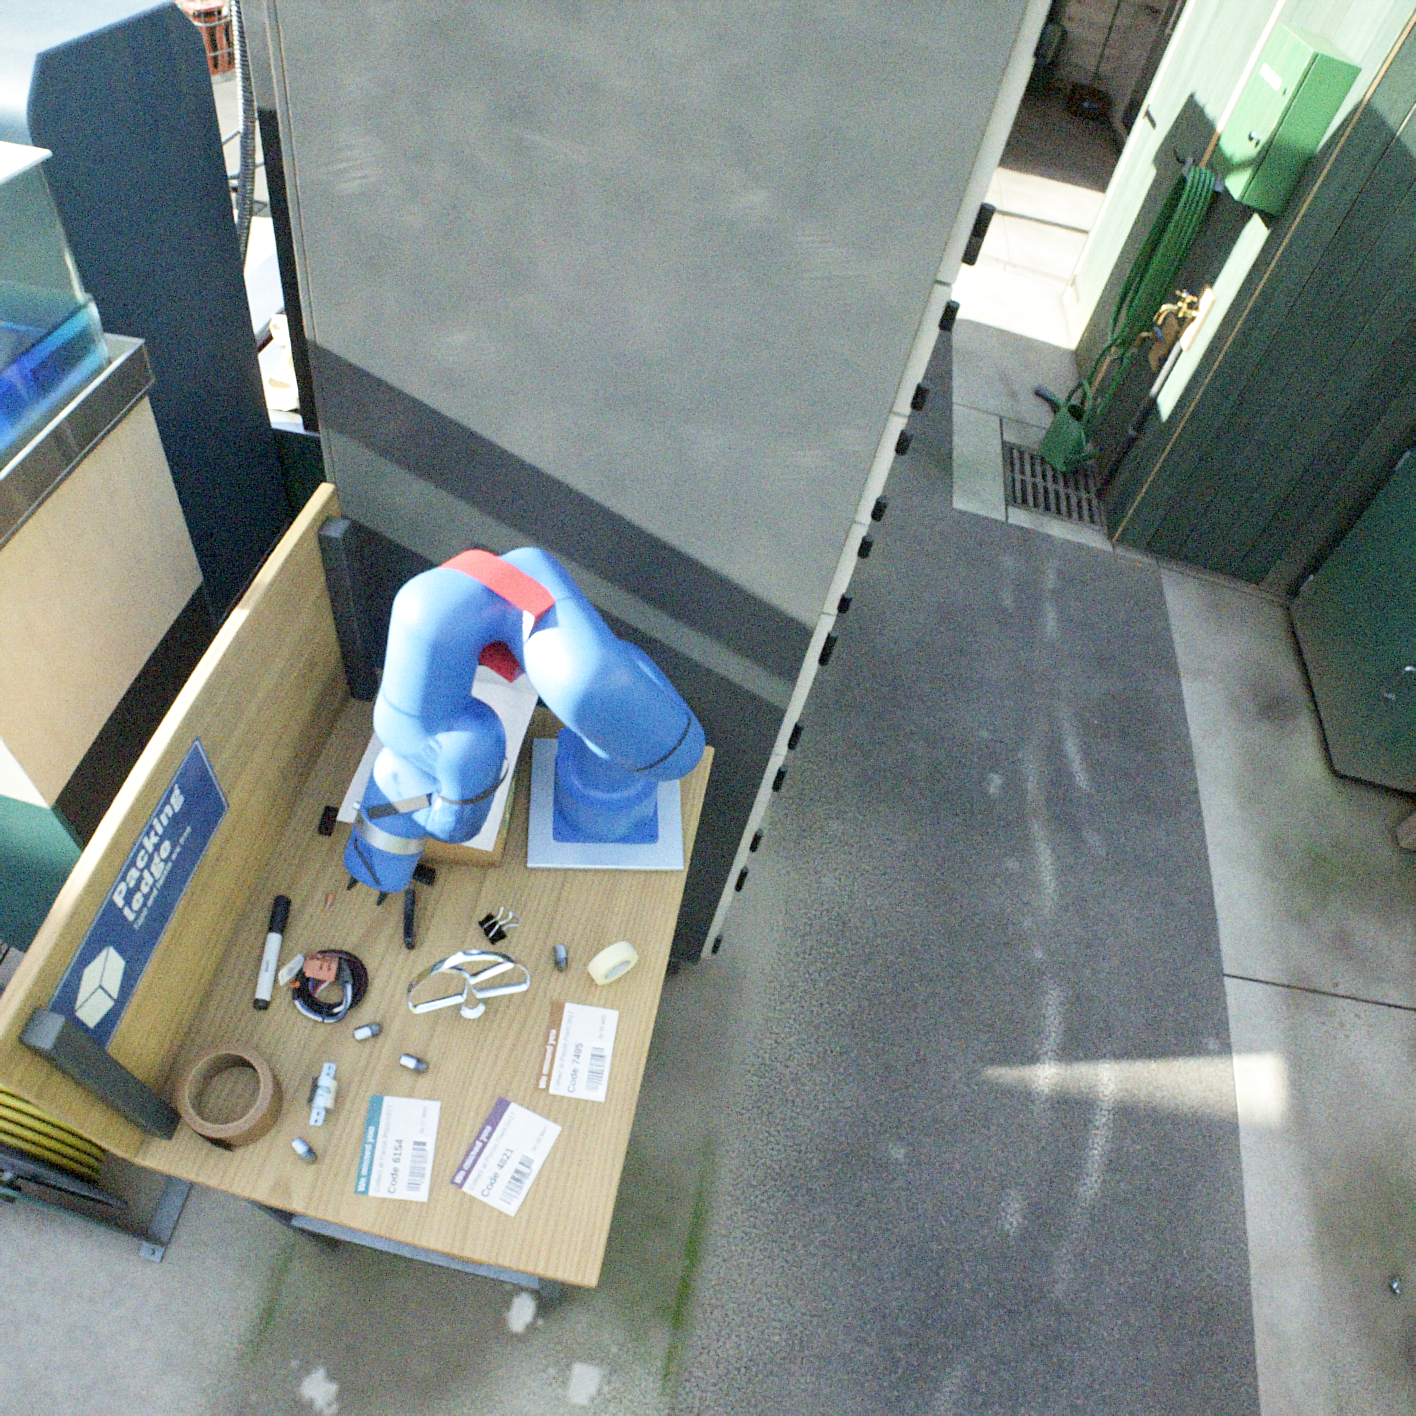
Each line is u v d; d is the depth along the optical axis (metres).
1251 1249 1.868
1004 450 3.493
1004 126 0.694
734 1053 1.971
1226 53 2.879
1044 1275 1.783
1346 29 2.139
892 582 2.927
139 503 1.181
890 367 0.871
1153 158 3.460
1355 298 2.421
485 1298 1.599
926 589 2.936
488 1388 1.507
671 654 1.231
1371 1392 1.711
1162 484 3.049
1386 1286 1.851
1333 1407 1.684
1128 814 2.544
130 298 1.141
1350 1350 1.758
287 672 1.039
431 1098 0.973
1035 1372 1.664
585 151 0.749
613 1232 1.713
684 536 1.074
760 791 1.462
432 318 0.896
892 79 0.669
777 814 2.349
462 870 1.140
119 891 0.772
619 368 0.916
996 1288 1.755
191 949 0.933
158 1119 0.854
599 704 0.792
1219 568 3.269
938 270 0.790
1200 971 2.281
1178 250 2.892
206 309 1.324
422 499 1.086
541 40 0.678
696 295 0.843
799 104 0.695
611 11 0.656
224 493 1.537
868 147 0.714
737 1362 1.605
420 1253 1.338
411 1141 0.940
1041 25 0.629
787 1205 1.798
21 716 1.037
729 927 2.146
